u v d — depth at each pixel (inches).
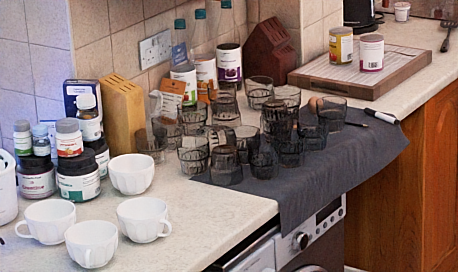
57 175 113.16
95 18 121.40
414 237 147.43
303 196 115.19
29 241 105.83
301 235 114.44
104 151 117.17
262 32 139.49
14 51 124.19
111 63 124.99
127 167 116.54
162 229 104.31
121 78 121.92
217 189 114.43
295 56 142.61
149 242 104.50
